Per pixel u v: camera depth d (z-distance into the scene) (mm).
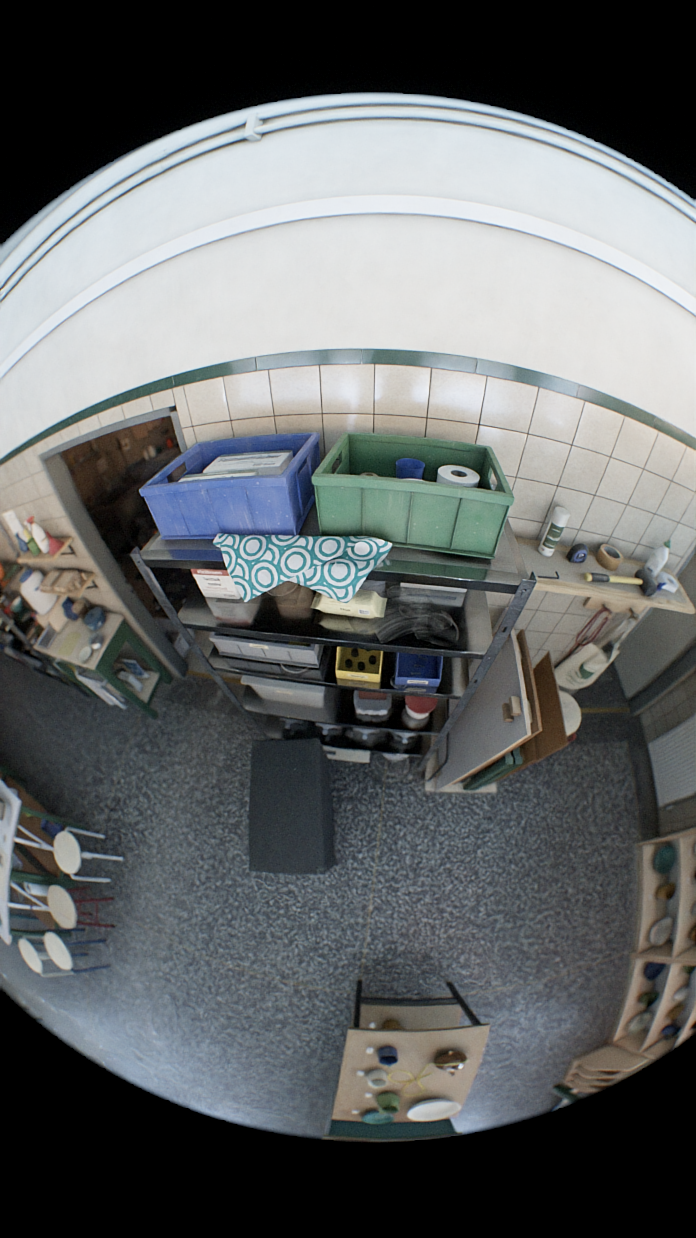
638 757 1932
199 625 896
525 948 1126
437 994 963
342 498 626
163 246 303
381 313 562
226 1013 731
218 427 838
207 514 673
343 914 1375
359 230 368
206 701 2292
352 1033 500
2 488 920
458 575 650
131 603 1735
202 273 428
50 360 493
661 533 902
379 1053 390
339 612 897
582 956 972
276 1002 880
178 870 1433
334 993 978
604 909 1190
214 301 510
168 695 2297
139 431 3144
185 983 837
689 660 1581
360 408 783
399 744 1724
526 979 949
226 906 1328
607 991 654
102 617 1674
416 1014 732
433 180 212
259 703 1442
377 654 1156
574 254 308
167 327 548
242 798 1836
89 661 1497
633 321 400
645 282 273
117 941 902
